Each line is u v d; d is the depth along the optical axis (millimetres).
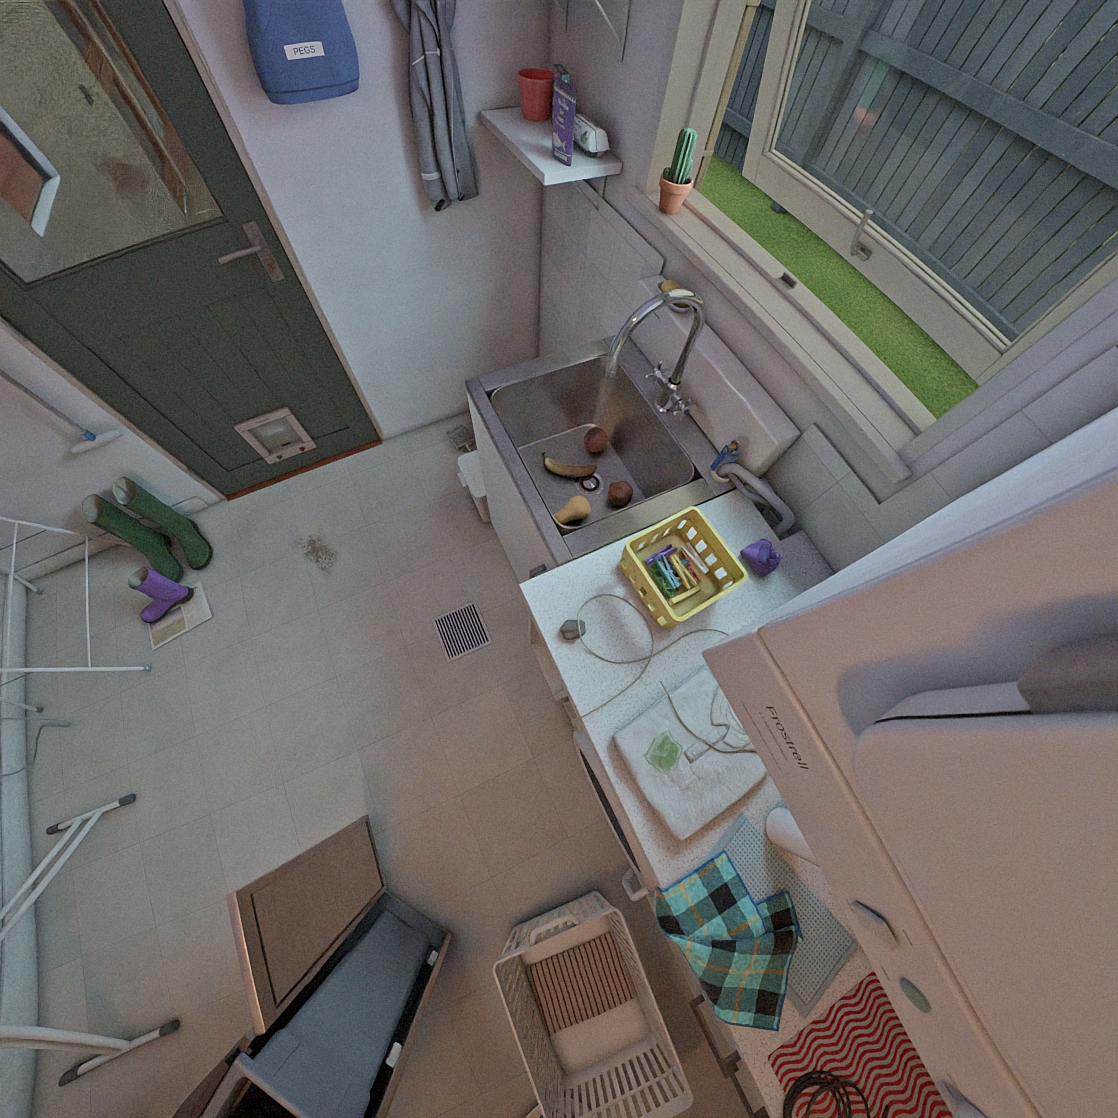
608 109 869
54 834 1257
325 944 852
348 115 910
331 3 666
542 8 864
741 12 624
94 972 1105
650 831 636
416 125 952
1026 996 142
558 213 1258
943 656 183
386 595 1690
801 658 287
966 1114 243
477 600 1699
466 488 1907
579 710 708
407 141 1015
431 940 1216
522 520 1000
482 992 1176
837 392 666
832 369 689
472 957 1216
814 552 848
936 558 173
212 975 1138
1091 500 112
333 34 706
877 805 201
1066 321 369
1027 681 123
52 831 1238
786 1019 528
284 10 648
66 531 1450
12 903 968
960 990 229
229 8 666
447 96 895
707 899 591
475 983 1186
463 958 1214
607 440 1201
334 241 1157
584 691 721
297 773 1411
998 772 132
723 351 858
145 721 1442
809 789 328
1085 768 103
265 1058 589
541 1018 1137
